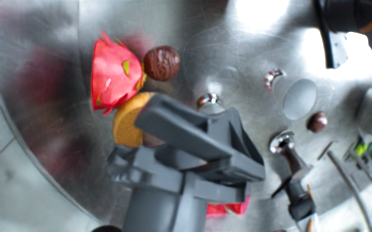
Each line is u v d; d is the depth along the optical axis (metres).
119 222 0.301
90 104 0.229
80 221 0.198
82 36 0.160
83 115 0.213
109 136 0.269
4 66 0.051
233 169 0.073
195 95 0.206
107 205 0.294
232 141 0.104
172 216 0.059
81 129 0.209
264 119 0.219
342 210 0.257
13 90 0.069
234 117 0.132
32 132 0.102
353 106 0.175
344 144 0.245
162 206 0.062
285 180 0.332
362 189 0.267
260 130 0.232
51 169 0.130
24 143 0.088
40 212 0.101
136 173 0.057
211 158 0.076
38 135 0.112
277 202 0.379
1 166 0.056
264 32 0.146
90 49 0.173
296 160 0.179
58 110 0.149
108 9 0.141
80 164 0.204
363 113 0.152
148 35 0.163
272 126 0.226
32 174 0.108
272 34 0.146
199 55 0.174
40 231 0.083
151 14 0.147
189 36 0.161
